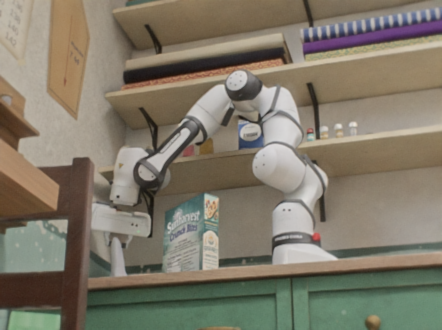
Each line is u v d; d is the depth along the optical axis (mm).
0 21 1918
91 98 2439
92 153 2395
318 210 2333
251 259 2331
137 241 2491
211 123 2141
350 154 2196
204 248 1917
